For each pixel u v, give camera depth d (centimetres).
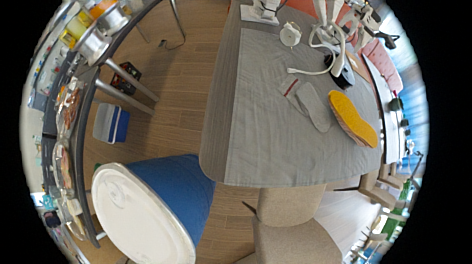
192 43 117.9
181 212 24.6
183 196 30.2
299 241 28.9
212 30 122.4
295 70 23.9
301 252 22.1
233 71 25.0
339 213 75.6
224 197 88.5
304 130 22.3
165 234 19.1
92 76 28.2
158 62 114.0
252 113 23.1
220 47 26.5
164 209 19.5
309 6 50.4
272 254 23.8
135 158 94.6
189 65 111.1
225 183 20.8
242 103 23.5
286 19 30.7
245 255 73.9
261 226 41.0
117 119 78.8
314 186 44.9
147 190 20.2
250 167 21.3
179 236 19.8
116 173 22.7
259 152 21.8
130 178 20.6
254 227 42.2
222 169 21.4
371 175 41.0
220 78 24.7
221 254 74.9
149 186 21.5
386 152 19.1
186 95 104.7
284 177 20.7
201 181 50.6
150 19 142.3
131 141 97.6
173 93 105.4
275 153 21.6
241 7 29.5
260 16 26.3
